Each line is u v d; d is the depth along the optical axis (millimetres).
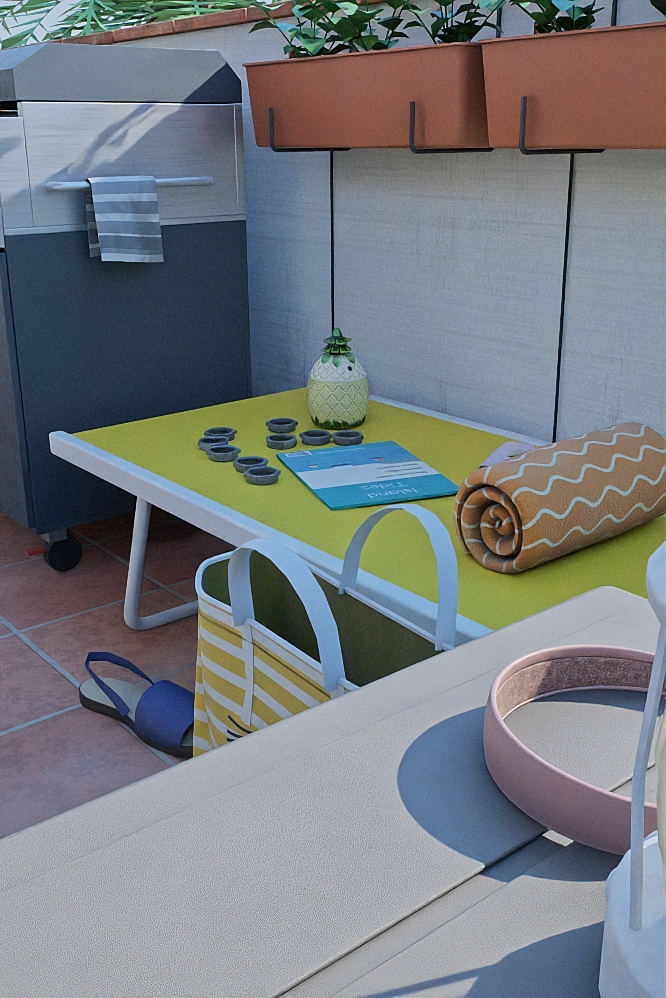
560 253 1726
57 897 404
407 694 553
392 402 2025
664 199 1556
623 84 1362
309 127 1877
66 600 1957
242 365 2200
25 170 1809
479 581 1241
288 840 435
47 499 1993
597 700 540
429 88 1627
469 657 592
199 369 2135
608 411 1719
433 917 396
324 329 2259
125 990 359
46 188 1833
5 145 1776
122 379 2029
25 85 1772
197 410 2007
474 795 463
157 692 1509
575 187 1675
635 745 500
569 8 1455
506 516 1256
